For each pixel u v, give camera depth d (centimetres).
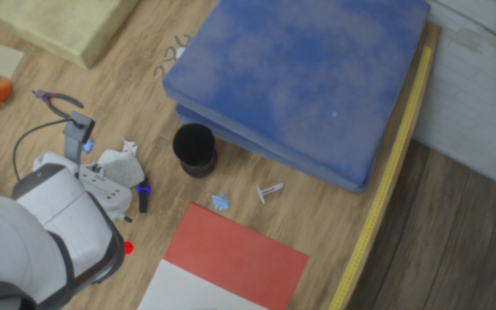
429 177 175.4
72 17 98.2
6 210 33.5
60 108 99.5
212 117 86.0
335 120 81.6
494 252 165.2
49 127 98.0
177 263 89.1
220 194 93.6
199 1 108.5
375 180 94.7
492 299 158.9
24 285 31.2
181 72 84.4
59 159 65.2
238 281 88.1
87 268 47.2
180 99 86.7
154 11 107.6
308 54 85.8
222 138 94.7
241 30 87.4
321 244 90.5
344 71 84.8
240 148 96.7
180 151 82.1
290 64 85.1
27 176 54.3
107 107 99.5
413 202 172.3
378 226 91.6
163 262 89.1
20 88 101.2
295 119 81.6
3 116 98.9
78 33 96.7
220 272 88.7
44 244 37.3
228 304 86.7
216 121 87.1
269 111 82.1
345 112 82.2
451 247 166.3
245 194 93.7
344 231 91.3
